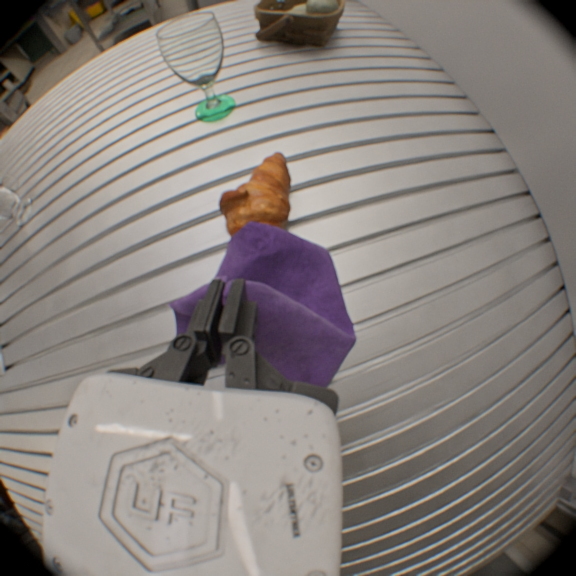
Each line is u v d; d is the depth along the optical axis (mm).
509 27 135
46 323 269
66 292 264
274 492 51
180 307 162
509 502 197
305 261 238
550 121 177
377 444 231
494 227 266
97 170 298
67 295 263
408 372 243
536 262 258
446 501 211
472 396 234
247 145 293
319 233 267
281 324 184
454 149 285
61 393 241
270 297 172
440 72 318
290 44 328
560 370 237
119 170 290
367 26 345
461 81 299
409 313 252
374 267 261
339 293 243
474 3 151
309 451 61
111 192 284
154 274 277
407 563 191
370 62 317
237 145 288
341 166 280
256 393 75
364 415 237
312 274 243
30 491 201
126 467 50
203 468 55
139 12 1214
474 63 246
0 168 326
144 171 287
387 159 282
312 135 288
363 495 220
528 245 262
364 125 291
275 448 61
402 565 191
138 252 269
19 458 215
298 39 313
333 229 268
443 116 296
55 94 356
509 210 270
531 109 199
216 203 275
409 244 264
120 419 61
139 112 309
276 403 72
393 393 251
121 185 285
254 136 290
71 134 314
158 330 254
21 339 254
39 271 271
